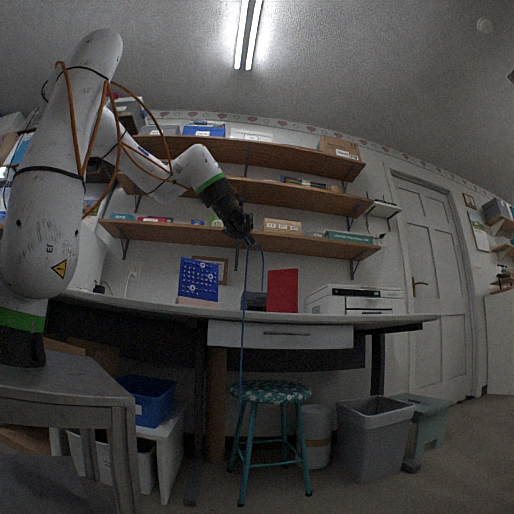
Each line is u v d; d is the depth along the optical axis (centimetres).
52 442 44.6
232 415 108.7
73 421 20.5
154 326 109.5
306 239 121.0
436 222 184.9
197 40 108.7
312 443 86.0
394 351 134.5
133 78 129.6
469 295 166.8
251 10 88.2
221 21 96.9
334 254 139.7
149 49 108.9
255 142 136.0
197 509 48.3
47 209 20.4
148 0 73.8
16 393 15.4
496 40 65.4
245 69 131.2
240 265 135.1
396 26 87.2
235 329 68.0
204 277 84.0
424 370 141.0
